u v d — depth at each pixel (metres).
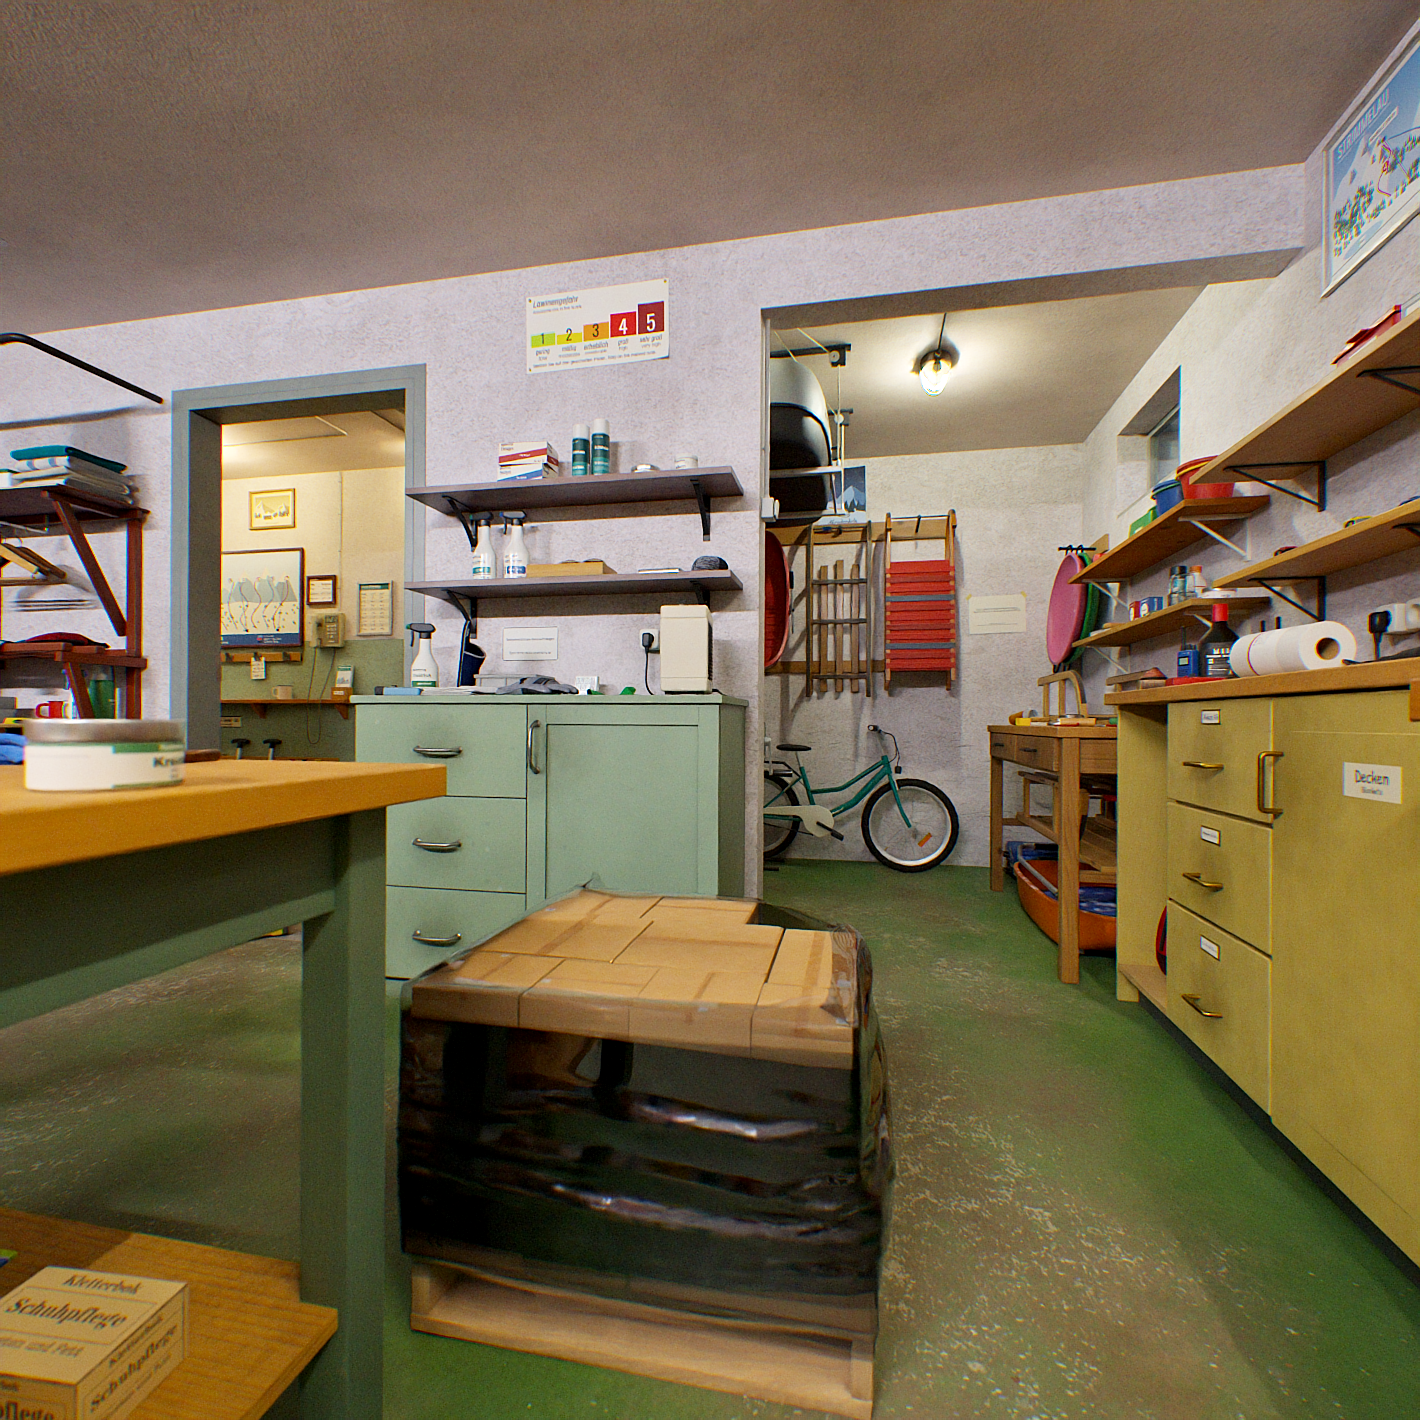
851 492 4.233
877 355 3.037
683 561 2.344
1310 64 1.686
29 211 2.201
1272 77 1.721
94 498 2.607
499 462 2.293
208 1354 0.705
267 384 2.672
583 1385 0.883
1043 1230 1.157
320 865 0.741
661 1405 0.858
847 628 4.239
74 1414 0.596
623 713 1.935
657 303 2.362
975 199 2.128
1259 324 2.203
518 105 1.811
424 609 2.536
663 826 1.919
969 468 4.100
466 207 2.173
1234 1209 1.210
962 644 4.106
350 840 0.760
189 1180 1.270
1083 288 2.178
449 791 2.041
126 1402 0.640
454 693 2.035
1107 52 1.659
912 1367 0.910
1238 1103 1.538
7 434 2.933
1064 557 3.771
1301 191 1.983
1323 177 1.875
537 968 1.028
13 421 2.926
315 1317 0.749
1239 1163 1.336
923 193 2.105
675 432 2.351
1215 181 2.027
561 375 2.433
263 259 2.425
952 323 2.790
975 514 4.093
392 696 2.066
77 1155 1.341
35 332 2.893
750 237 2.301
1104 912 2.353
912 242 2.197
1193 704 1.601
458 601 2.385
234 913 0.640
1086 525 3.904
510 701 1.990
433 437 2.533
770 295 2.287
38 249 2.379
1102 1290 1.035
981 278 2.155
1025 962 2.450
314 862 0.733
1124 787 2.118
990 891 3.476
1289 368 2.047
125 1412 0.639
